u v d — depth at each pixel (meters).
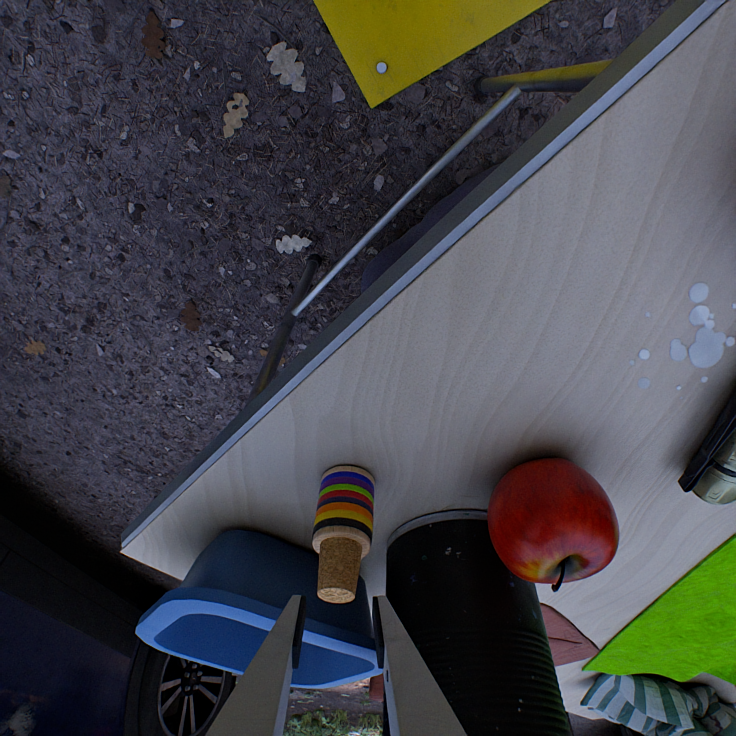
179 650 0.276
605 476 0.228
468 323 0.171
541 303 0.162
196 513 0.275
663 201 0.133
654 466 0.221
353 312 0.176
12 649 1.177
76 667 1.348
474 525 0.242
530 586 0.224
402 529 0.263
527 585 0.222
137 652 1.613
